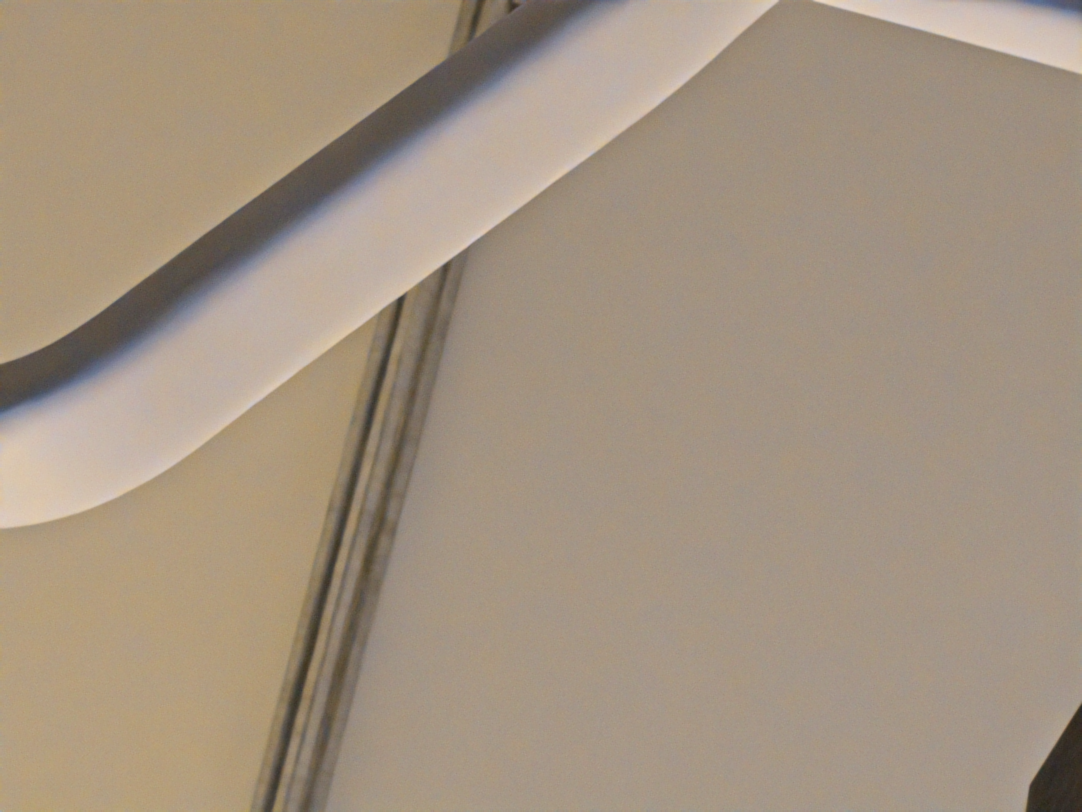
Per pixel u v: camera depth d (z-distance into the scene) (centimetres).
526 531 101.1
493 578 101.6
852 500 91.0
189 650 101.8
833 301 94.0
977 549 87.0
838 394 92.7
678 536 95.9
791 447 93.5
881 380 91.6
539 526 100.7
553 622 98.9
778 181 97.4
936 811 85.2
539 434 102.1
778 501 93.2
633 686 95.4
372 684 104.5
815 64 97.7
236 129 101.7
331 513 105.8
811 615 90.9
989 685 85.2
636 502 97.7
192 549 101.6
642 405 98.9
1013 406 87.6
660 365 98.8
